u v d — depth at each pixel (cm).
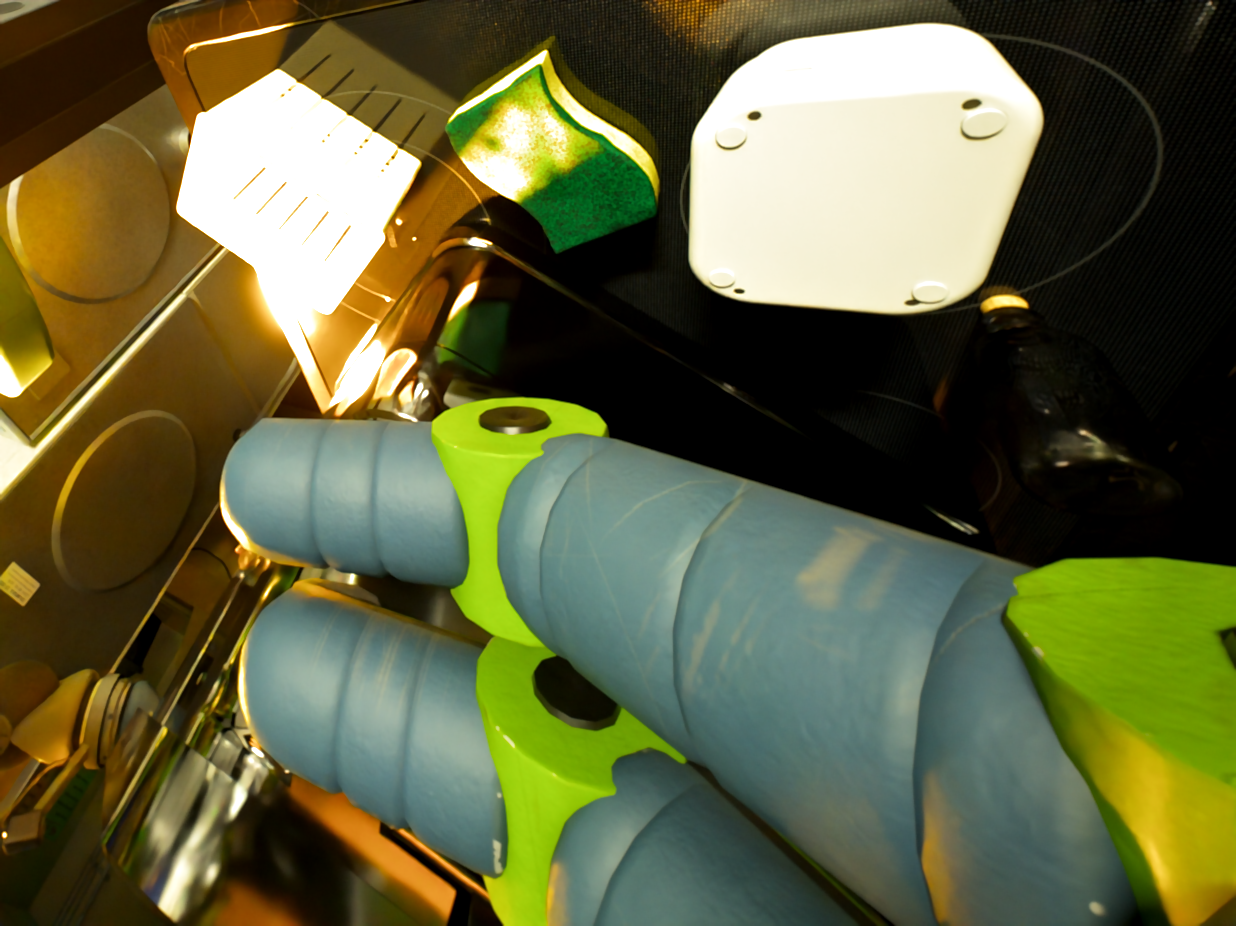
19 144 93.7
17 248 127.3
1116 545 31.4
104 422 146.0
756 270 25.2
